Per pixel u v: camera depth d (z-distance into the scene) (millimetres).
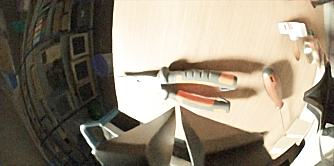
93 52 1406
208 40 146
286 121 140
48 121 995
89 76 1480
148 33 173
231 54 142
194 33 149
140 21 168
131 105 268
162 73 169
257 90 147
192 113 79
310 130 96
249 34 122
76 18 950
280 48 109
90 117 1945
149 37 176
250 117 168
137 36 182
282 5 78
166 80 171
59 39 834
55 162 596
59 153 848
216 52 149
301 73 100
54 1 507
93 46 1495
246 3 105
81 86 1371
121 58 216
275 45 111
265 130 166
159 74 177
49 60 739
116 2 166
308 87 96
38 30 358
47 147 667
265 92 142
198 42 153
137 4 157
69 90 1200
